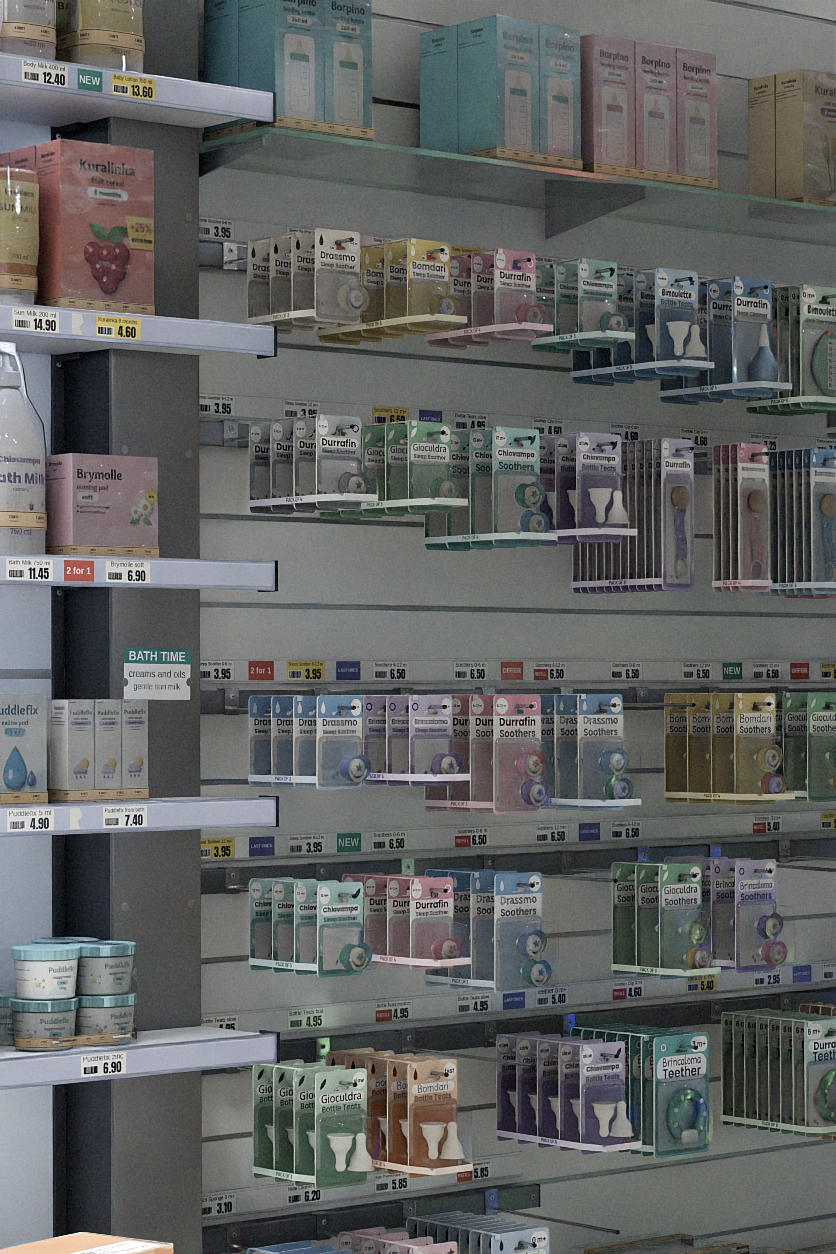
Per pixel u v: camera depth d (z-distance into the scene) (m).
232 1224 3.895
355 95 3.822
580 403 4.342
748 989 4.526
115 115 3.721
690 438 4.473
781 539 4.316
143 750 3.590
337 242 3.738
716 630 4.505
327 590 4.046
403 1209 4.056
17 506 3.481
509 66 3.986
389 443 3.843
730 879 4.213
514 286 3.922
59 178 3.534
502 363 4.256
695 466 4.434
